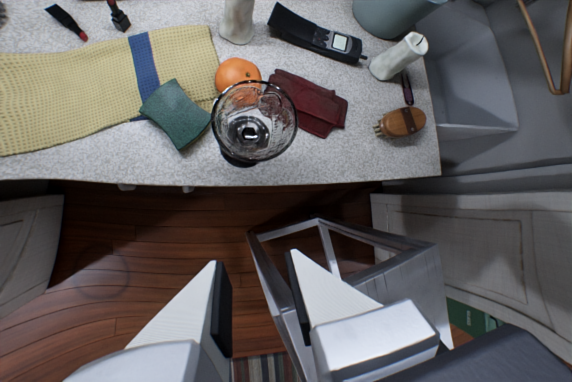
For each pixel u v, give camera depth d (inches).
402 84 19.20
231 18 13.23
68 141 10.94
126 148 12.20
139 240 38.79
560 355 18.88
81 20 12.44
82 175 10.94
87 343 31.60
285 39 16.48
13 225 26.20
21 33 11.15
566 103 22.21
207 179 13.34
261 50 16.11
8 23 11.09
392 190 53.39
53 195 31.96
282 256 46.66
